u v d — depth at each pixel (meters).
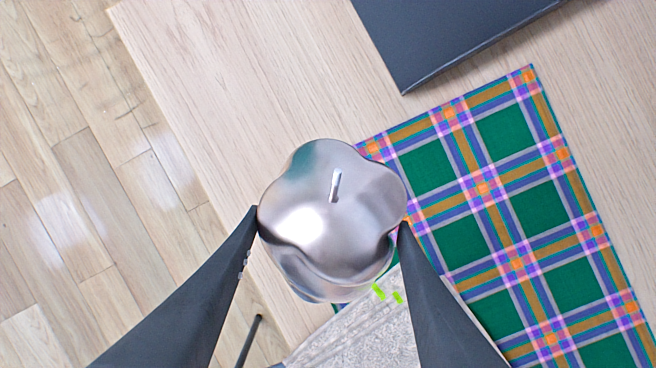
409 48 0.534
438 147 0.539
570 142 0.533
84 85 1.321
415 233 0.547
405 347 0.539
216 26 0.550
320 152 0.190
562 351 0.545
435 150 0.539
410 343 0.539
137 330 0.112
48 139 1.337
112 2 1.302
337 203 0.177
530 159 0.533
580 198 0.533
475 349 0.119
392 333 0.539
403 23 0.532
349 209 0.177
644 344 0.539
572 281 0.539
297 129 0.551
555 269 0.539
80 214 1.345
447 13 0.529
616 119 0.529
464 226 0.543
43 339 1.375
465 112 0.535
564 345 0.544
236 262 0.155
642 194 0.532
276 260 0.187
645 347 0.539
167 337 0.110
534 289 0.542
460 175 0.539
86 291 1.358
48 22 1.316
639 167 0.530
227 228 0.564
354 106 0.545
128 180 1.330
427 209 0.544
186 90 0.556
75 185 1.341
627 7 0.521
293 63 0.547
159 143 1.319
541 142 0.532
